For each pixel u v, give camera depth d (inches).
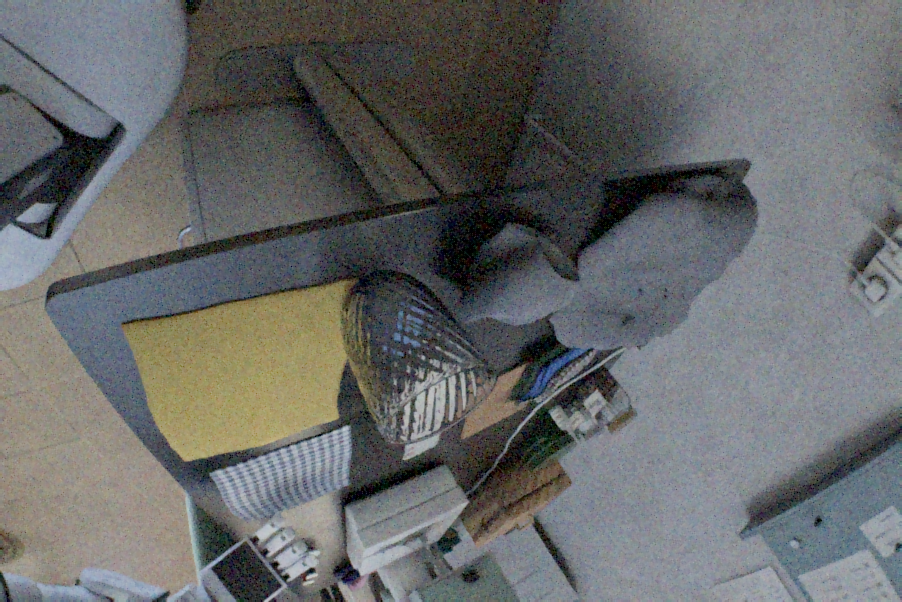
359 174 27.82
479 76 42.09
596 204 15.38
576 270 13.82
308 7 29.65
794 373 28.40
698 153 31.93
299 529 26.25
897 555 20.06
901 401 20.71
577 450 55.52
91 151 17.45
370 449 21.46
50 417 43.35
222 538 25.86
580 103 41.40
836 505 25.25
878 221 20.73
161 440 12.72
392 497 26.50
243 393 13.00
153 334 9.57
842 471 24.17
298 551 17.33
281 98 34.15
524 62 43.23
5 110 11.90
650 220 15.36
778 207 27.14
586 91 40.26
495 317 15.38
